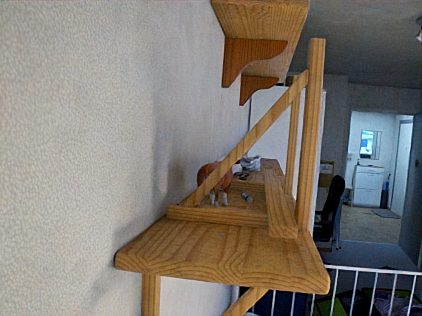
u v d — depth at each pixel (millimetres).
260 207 599
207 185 472
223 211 470
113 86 310
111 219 329
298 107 733
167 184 520
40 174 215
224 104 1115
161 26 426
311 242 416
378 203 8628
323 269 331
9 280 190
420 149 4951
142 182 409
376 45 3151
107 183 315
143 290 431
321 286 313
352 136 8816
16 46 181
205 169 513
